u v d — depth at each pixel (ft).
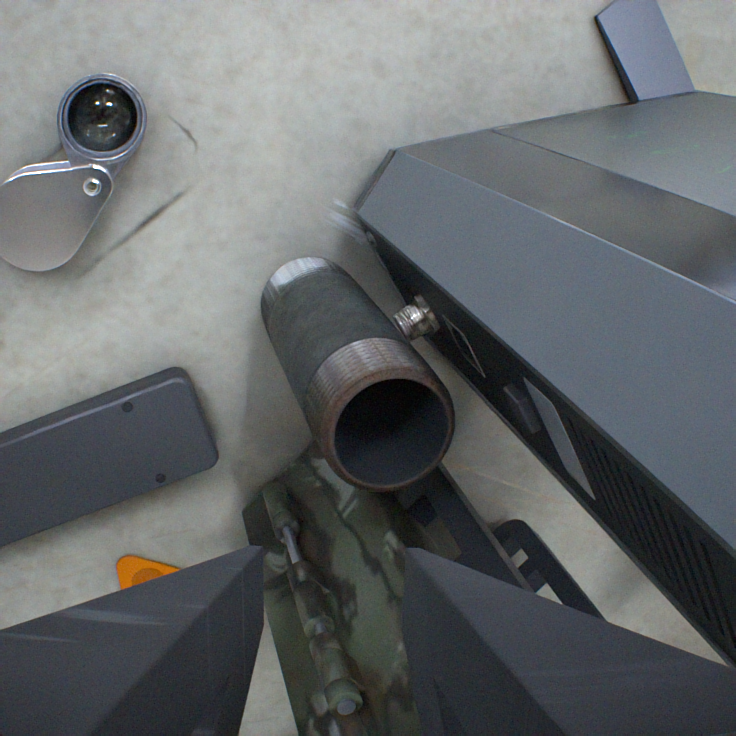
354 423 0.766
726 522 0.335
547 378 0.481
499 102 0.919
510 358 0.560
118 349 0.913
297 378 0.721
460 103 0.908
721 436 0.357
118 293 0.890
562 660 0.194
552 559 0.997
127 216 0.863
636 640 0.208
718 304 0.392
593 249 0.497
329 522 0.850
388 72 0.877
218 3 0.808
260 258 0.917
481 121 0.922
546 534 1.158
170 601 0.237
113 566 1.008
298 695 0.705
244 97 0.849
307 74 0.857
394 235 0.757
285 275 0.885
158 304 0.906
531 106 0.929
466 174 0.704
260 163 0.879
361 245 0.940
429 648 0.274
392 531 0.769
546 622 0.225
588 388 0.447
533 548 1.031
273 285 0.893
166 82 0.824
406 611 0.315
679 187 0.571
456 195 0.687
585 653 0.199
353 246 0.938
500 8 0.879
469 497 1.101
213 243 0.897
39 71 0.787
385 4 0.849
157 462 0.929
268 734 1.169
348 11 0.843
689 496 0.357
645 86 0.923
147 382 0.909
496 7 0.878
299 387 0.712
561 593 0.952
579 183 0.620
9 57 0.774
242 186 0.883
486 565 0.660
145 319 0.908
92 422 0.893
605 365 0.443
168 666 0.197
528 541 1.045
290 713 1.164
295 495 0.932
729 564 0.349
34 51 0.779
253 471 1.008
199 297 0.915
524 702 0.177
